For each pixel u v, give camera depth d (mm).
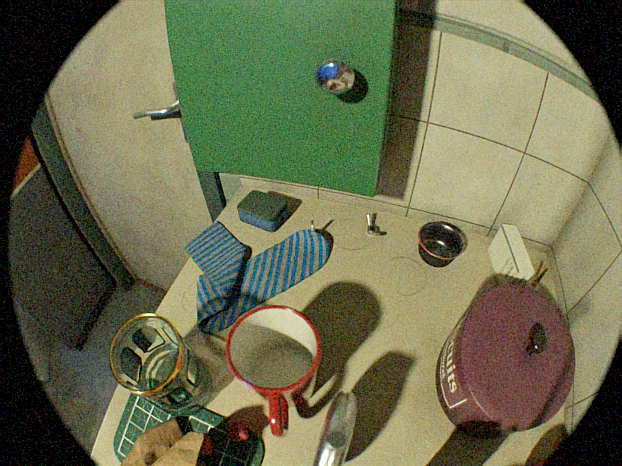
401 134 358
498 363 213
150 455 180
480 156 338
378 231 437
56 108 592
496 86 259
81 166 801
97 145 684
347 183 318
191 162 637
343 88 209
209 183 528
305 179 331
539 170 310
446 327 326
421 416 253
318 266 389
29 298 705
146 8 333
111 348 200
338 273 385
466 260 397
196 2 186
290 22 197
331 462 156
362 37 195
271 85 252
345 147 285
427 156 369
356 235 431
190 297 355
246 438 222
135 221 942
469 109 297
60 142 705
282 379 282
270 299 357
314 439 242
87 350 1070
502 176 345
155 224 904
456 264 393
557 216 345
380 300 356
